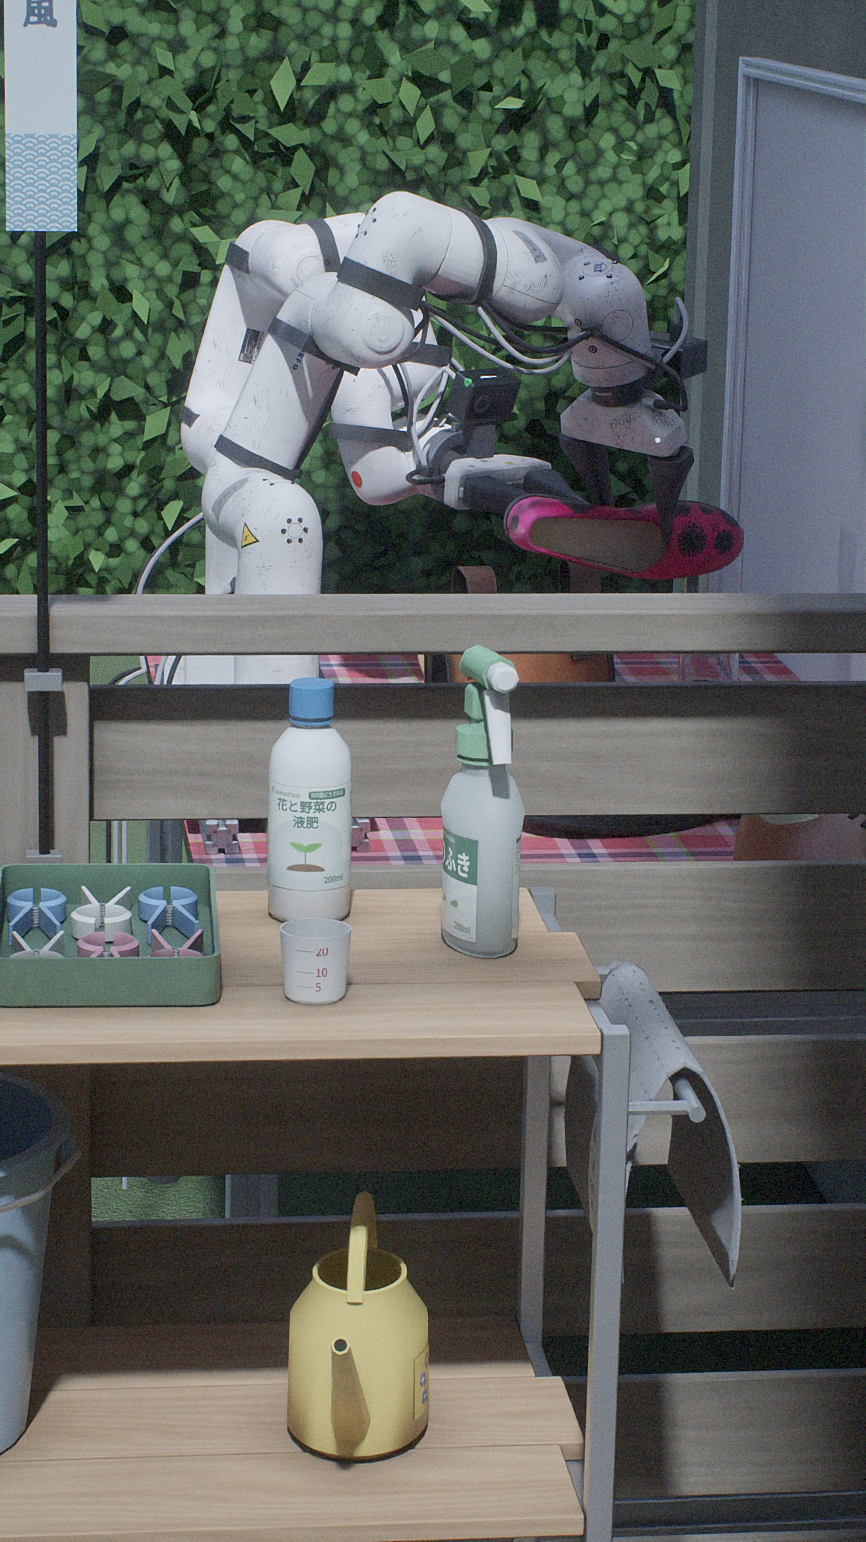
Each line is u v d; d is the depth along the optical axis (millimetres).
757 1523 2962
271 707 2416
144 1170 2490
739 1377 2589
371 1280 2320
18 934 2232
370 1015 2117
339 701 2420
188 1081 2477
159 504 7516
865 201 3559
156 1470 2222
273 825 2291
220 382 3641
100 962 2112
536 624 2376
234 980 2179
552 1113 2516
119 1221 2508
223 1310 2524
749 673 3892
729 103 4760
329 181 7393
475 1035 2087
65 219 2098
